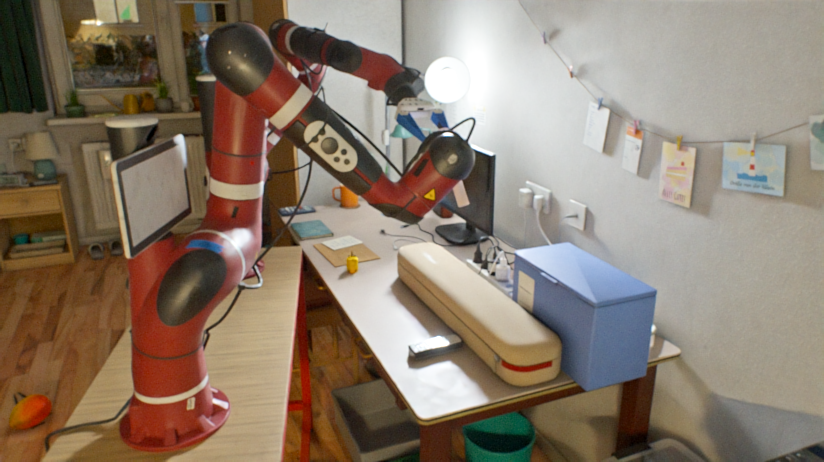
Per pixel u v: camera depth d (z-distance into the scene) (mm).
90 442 1189
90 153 4132
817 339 1268
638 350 1420
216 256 1128
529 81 2102
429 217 2603
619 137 1728
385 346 1586
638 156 1657
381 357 1535
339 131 1089
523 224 2255
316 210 2699
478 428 2119
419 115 1675
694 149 1477
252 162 1239
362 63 1678
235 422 1244
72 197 4294
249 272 1933
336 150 1081
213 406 1260
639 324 1395
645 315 1394
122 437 1188
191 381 1186
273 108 1046
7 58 3727
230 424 1238
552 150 2030
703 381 1561
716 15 1390
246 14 4369
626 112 1690
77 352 3004
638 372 1443
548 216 2100
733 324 1454
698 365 1569
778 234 1317
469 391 1396
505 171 2326
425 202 1160
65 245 4150
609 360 1393
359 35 2970
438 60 2333
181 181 1194
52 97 4153
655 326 1693
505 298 1617
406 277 1916
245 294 1814
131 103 4167
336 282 1968
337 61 1685
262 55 1021
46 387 2724
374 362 1675
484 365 1500
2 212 3834
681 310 1598
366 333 1651
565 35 1892
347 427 2227
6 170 4095
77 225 4360
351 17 2929
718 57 1398
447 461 1451
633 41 1633
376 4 2957
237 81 1021
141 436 1179
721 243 1455
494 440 2148
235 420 1250
